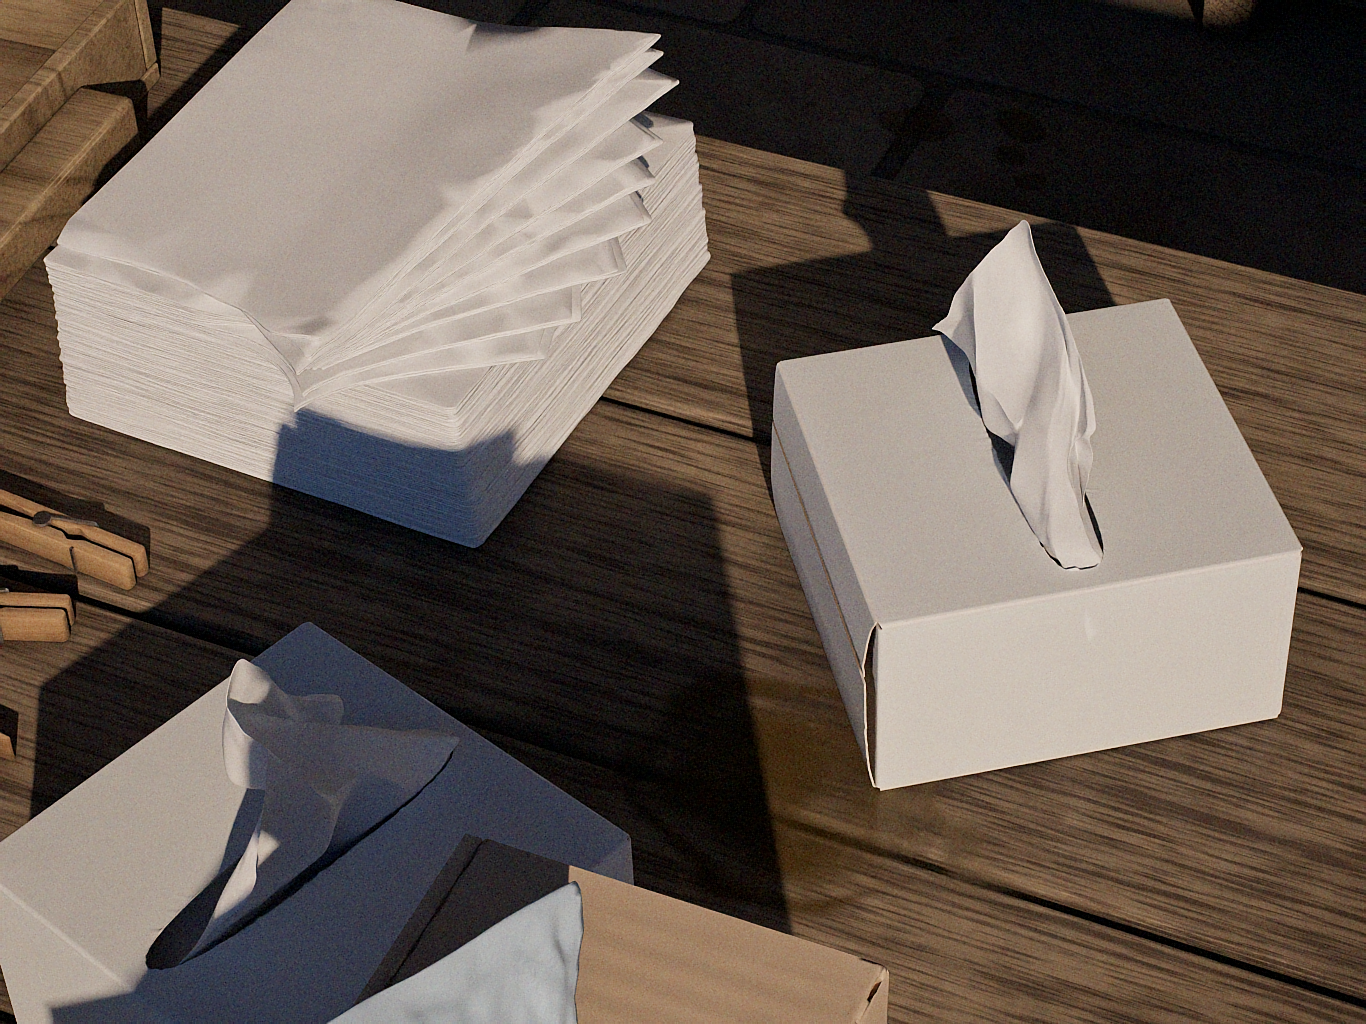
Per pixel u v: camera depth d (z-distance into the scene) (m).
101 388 1.040
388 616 0.981
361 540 1.007
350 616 0.981
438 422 0.971
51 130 1.126
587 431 1.044
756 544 1.000
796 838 0.905
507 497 1.012
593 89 1.038
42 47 1.209
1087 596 0.882
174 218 1.016
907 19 2.621
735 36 2.610
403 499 1.003
